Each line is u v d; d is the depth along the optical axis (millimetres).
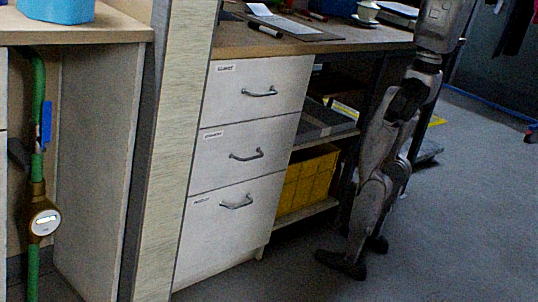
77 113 1382
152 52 1131
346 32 1833
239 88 1407
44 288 1549
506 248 2353
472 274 2102
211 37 1188
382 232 2251
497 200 2805
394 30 2093
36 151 1240
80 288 1543
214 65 1306
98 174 1357
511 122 4251
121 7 1203
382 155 1732
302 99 1632
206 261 1638
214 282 1732
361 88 2455
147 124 1189
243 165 1563
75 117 1393
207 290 1690
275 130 1601
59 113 1451
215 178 1497
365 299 1817
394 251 2135
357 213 1827
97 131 1324
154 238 1340
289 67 1519
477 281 2064
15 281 1550
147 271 1376
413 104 1632
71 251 1545
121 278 1389
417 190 2707
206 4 1138
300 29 1686
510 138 3854
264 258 1908
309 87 2295
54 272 1618
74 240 1519
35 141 1228
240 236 1713
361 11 2007
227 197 1574
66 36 981
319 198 2127
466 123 3963
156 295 1445
